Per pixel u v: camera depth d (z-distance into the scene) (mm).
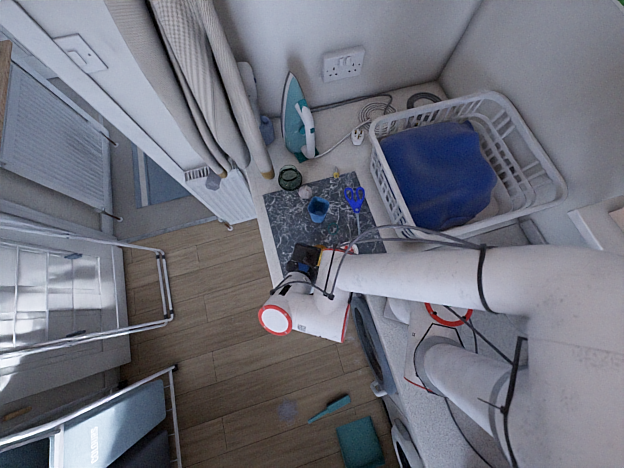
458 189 716
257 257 1706
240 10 608
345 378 1483
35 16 514
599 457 146
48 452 982
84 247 1408
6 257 1022
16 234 1082
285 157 917
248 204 1430
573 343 172
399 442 1005
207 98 529
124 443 1017
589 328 167
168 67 492
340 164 910
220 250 1720
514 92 748
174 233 1755
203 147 650
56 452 757
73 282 1253
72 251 1326
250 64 744
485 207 805
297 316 474
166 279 1628
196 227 1770
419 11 742
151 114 806
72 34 558
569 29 585
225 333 1554
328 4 652
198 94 521
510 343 726
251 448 1372
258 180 886
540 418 184
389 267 358
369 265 395
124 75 671
